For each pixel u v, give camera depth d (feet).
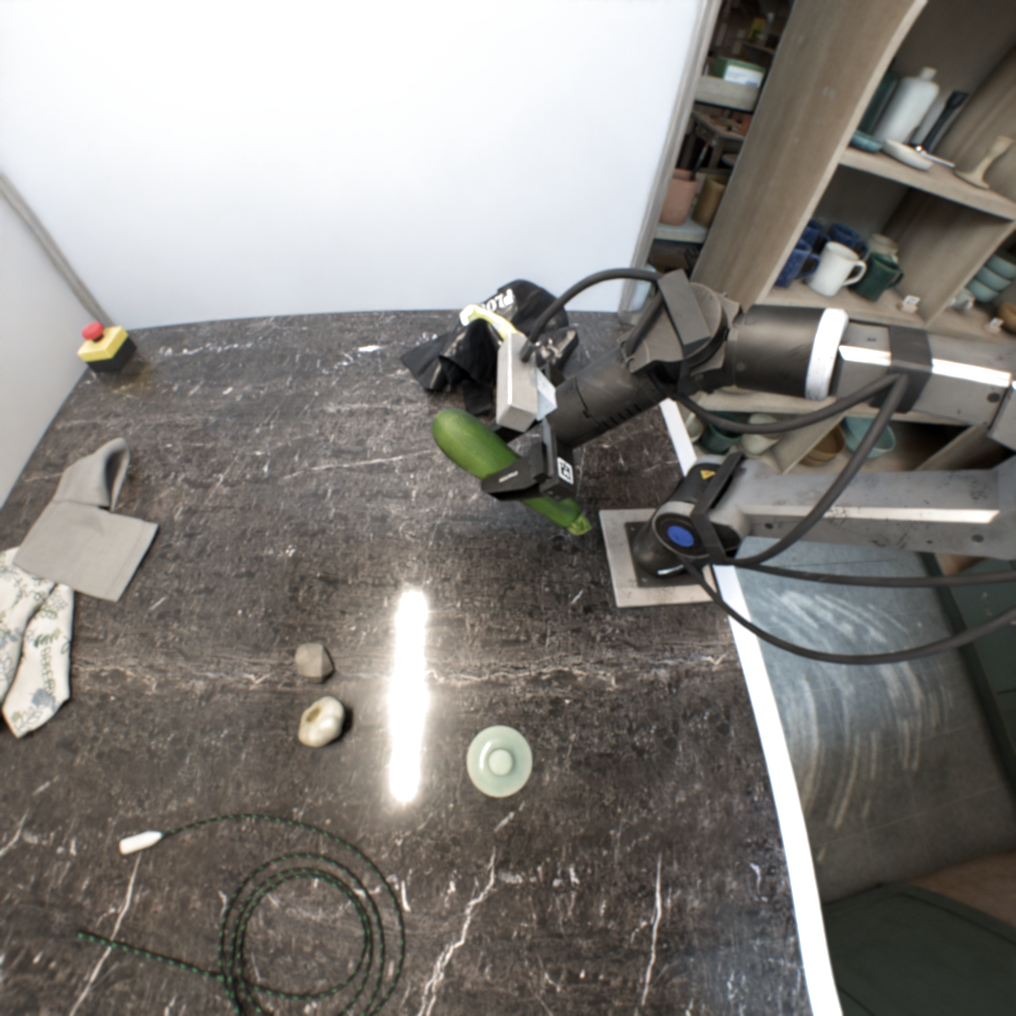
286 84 1.409
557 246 2.172
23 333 1.697
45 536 1.535
